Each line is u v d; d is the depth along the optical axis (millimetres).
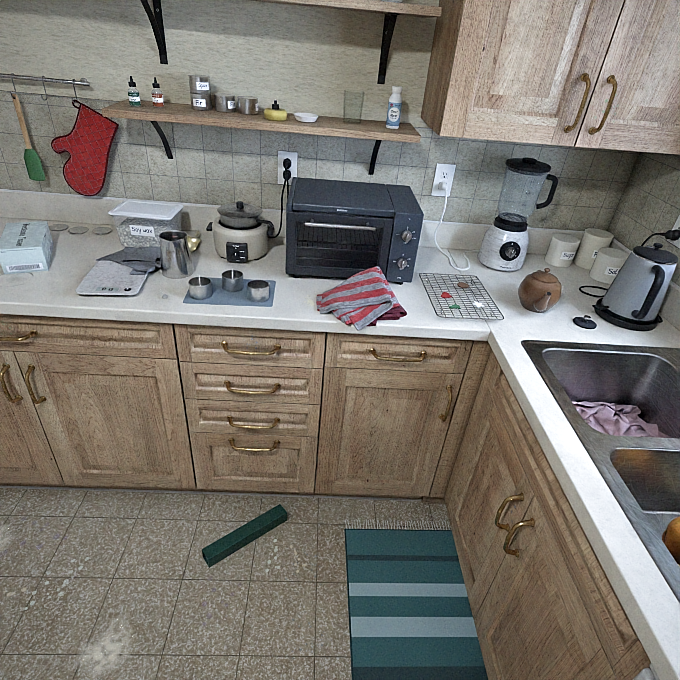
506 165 1586
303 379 1498
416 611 1569
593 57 1239
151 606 1523
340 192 1530
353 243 1702
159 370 1456
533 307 1458
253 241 1575
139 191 1728
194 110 1486
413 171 1706
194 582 1597
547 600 1035
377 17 1453
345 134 1434
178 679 1364
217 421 1593
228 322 1330
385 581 1646
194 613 1515
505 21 1193
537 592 1080
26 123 1594
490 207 1787
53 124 1597
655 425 1316
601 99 1296
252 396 1524
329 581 1636
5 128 1602
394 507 1910
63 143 1575
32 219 1772
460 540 1614
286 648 1452
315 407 1556
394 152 1667
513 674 1178
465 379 1501
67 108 1570
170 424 1587
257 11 1439
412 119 1617
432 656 1461
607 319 1458
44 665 1369
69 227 1738
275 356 1435
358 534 1789
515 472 1220
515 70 1253
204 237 1764
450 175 1712
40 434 1600
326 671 1410
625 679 781
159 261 1553
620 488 905
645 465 1030
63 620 1470
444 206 1675
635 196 1698
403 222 1427
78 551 1656
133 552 1668
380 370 1474
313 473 1741
